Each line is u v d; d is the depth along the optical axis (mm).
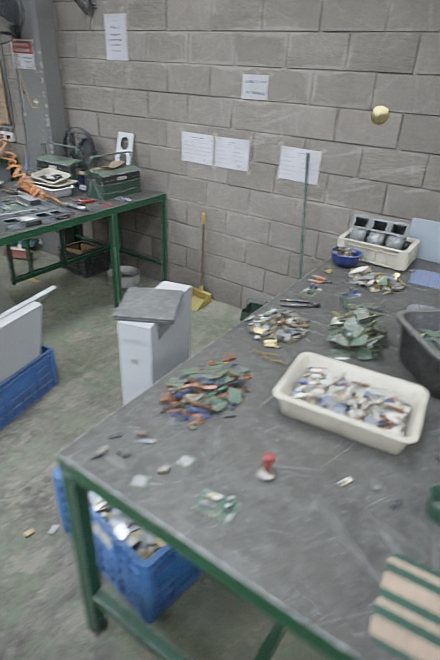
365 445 1325
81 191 3812
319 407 1333
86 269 4310
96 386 2933
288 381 1458
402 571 992
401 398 1427
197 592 1815
